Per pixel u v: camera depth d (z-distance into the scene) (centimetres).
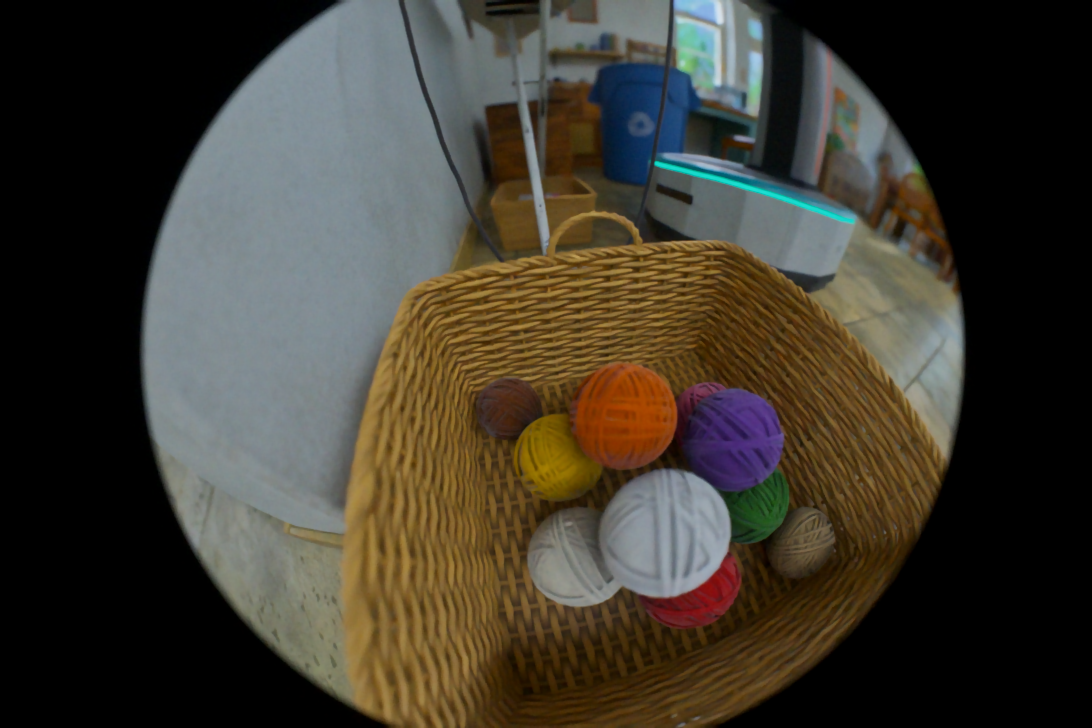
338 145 15.1
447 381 27.0
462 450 25.4
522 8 41.4
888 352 34.5
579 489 22.4
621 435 17.4
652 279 30.0
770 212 37.7
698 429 18.0
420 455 17.2
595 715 7.2
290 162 10.1
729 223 44.6
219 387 6.3
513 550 22.0
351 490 10.1
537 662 13.6
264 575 14.7
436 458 19.8
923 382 25.6
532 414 28.2
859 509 12.3
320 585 16.7
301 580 16.4
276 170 9.0
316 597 15.4
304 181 12.0
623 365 21.0
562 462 21.3
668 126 114.3
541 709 8.6
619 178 148.3
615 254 27.1
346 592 6.4
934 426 17.8
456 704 6.1
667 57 19.5
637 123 116.3
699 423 17.9
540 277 27.5
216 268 6.1
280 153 8.9
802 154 41.5
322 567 18.5
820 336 18.4
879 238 131.0
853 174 200.7
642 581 10.8
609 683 11.2
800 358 21.3
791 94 33.2
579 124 186.6
